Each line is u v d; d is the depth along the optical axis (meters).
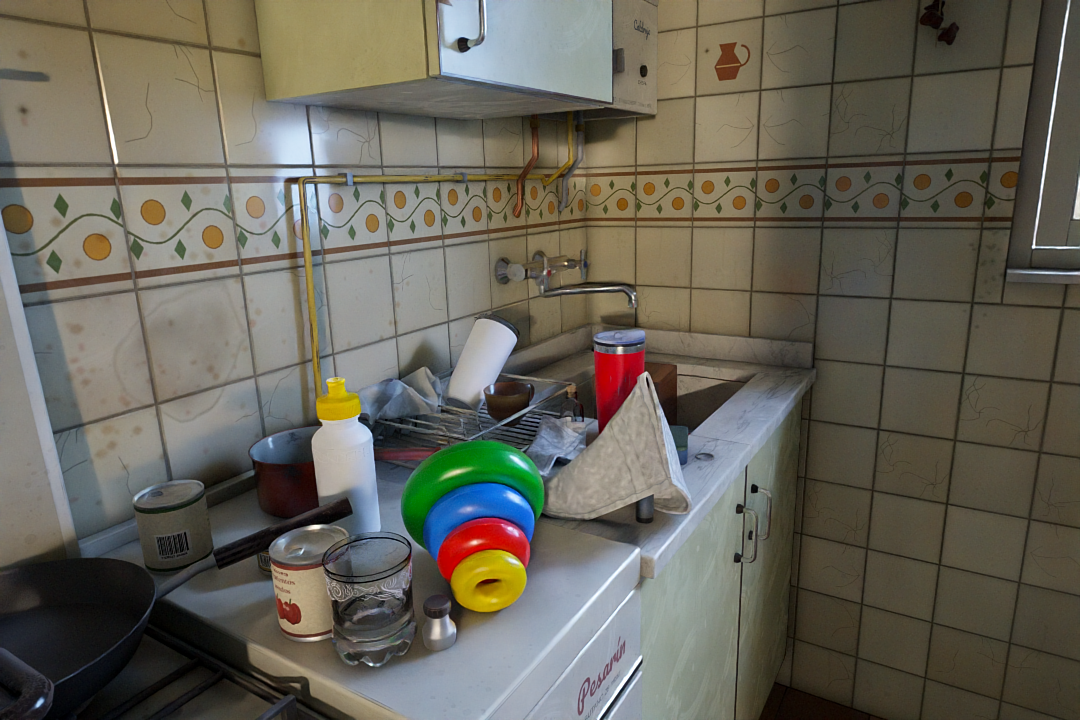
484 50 0.892
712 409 1.673
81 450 0.831
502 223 1.516
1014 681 1.540
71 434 0.819
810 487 1.683
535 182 1.611
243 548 0.711
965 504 1.511
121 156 0.834
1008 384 1.418
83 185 0.802
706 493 0.984
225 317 0.973
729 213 1.637
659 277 1.766
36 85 0.752
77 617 0.706
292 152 1.038
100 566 0.737
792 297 1.604
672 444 0.858
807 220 1.549
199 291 0.936
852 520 1.648
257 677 0.671
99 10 0.797
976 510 1.504
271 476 0.899
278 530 0.729
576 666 0.698
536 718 0.637
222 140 0.944
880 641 1.679
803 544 1.726
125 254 0.850
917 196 1.427
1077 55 1.274
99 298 0.830
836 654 1.745
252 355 1.019
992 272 1.389
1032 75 1.288
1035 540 1.456
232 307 0.981
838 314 1.560
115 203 0.834
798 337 1.618
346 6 0.874
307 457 1.032
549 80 1.030
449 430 1.272
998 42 1.302
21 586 0.723
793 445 1.597
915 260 1.456
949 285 1.433
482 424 1.298
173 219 0.895
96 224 0.818
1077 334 1.339
